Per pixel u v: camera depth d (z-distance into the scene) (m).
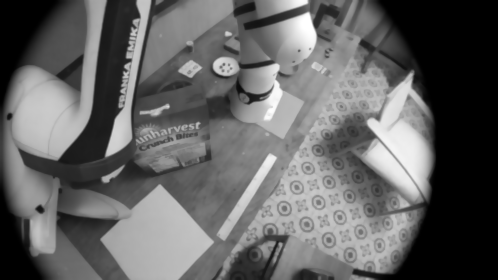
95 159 0.175
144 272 0.492
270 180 0.601
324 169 1.535
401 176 1.157
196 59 0.821
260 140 0.659
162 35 0.712
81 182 0.182
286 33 0.332
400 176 1.158
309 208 1.408
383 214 1.323
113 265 0.497
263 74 0.497
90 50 0.137
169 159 0.522
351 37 0.909
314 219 1.374
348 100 1.833
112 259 0.504
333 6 0.789
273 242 1.313
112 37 0.133
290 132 0.673
